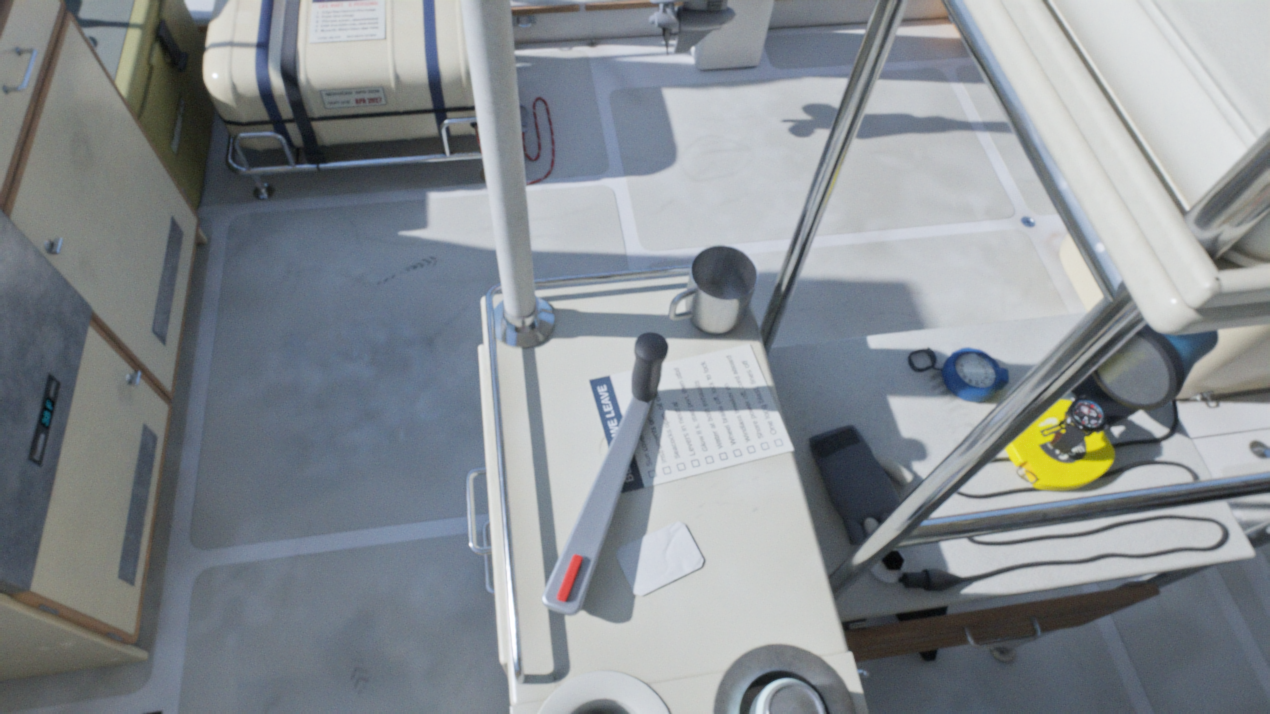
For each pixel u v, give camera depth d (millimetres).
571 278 1009
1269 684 1720
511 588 808
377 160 2236
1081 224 446
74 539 1395
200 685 1615
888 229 2325
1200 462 1112
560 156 2407
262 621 1684
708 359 994
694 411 956
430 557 1770
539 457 918
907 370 1166
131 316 1681
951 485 628
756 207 2342
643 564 858
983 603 1778
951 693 1677
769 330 1062
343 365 2006
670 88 2584
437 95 2108
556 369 978
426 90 2091
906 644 1192
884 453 1096
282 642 1664
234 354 2007
